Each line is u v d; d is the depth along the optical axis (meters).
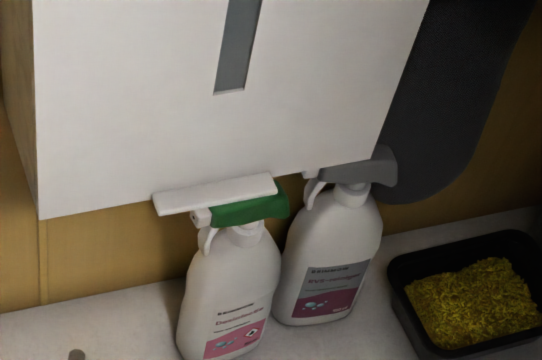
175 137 0.796
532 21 1.005
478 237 1.188
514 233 1.195
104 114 0.751
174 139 0.797
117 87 0.732
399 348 1.183
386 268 1.237
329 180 0.987
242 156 0.840
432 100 0.999
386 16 0.751
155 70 0.729
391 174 1.001
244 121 0.803
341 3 0.726
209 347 1.108
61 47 0.685
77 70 0.707
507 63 0.999
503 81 1.072
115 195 0.834
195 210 0.935
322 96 0.805
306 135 0.841
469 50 0.952
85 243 1.097
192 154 0.819
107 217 1.070
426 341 1.111
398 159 1.066
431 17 0.899
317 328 1.187
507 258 1.218
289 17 0.723
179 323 1.118
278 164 0.863
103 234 1.093
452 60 0.957
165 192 0.847
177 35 0.707
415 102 0.994
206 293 1.028
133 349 1.153
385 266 1.238
